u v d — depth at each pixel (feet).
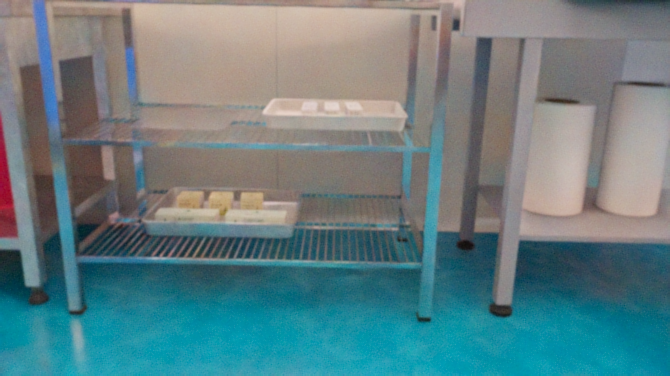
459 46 6.343
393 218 6.905
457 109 6.538
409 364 4.215
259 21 6.279
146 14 6.265
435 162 4.416
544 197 5.251
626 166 5.217
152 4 6.235
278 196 5.960
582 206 5.394
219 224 5.022
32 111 6.569
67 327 4.608
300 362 4.210
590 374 4.151
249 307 4.972
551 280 5.608
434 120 4.324
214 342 4.440
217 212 5.287
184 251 6.090
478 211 6.880
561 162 5.124
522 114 4.441
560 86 6.461
